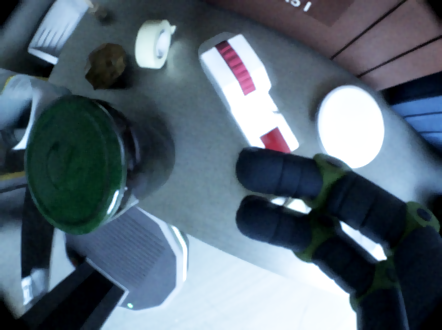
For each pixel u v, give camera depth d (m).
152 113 0.265
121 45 0.243
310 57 0.256
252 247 0.274
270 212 0.072
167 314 1.228
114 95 0.264
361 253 0.063
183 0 0.253
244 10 0.232
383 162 0.263
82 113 0.117
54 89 0.173
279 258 0.275
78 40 0.258
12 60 0.750
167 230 0.916
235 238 0.274
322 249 0.068
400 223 0.052
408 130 0.258
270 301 1.205
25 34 0.743
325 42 0.217
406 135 0.259
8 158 0.975
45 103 0.156
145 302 0.944
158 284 0.933
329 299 1.201
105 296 0.805
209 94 0.262
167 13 0.255
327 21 0.178
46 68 1.071
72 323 0.552
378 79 0.219
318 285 0.277
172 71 0.261
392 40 0.142
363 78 0.237
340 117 0.245
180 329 1.236
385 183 0.265
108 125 0.117
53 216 0.122
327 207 0.070
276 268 0.276
